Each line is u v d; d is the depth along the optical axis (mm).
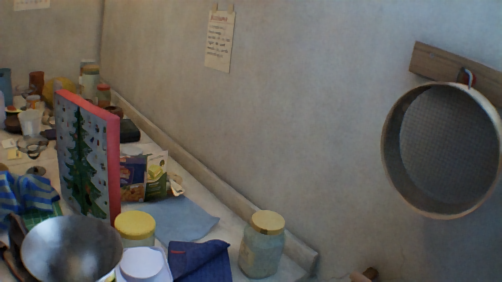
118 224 693
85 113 737
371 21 634
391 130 581
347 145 730
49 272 445
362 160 705
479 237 513
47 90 1492
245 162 1003
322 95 762
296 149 846
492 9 439
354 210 736
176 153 1268
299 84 808
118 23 1639
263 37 874
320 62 751
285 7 800
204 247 774
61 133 839
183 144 1262
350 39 681
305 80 792
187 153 1222
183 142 1260
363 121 690
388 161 583
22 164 1050
